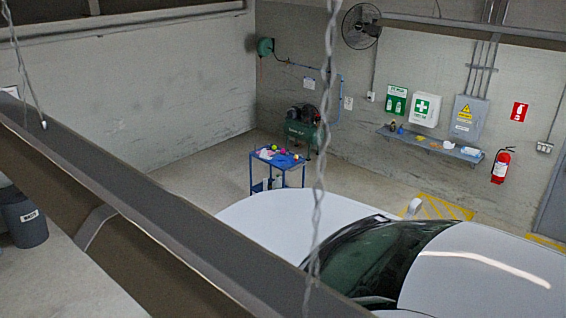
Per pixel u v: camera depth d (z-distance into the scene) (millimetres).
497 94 5085
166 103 6488
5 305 4156
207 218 1042
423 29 4086
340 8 6147
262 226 3888
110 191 1150
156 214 1055
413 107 5718
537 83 4754
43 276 4528
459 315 2337
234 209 4313
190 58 6569
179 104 6688
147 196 1129
